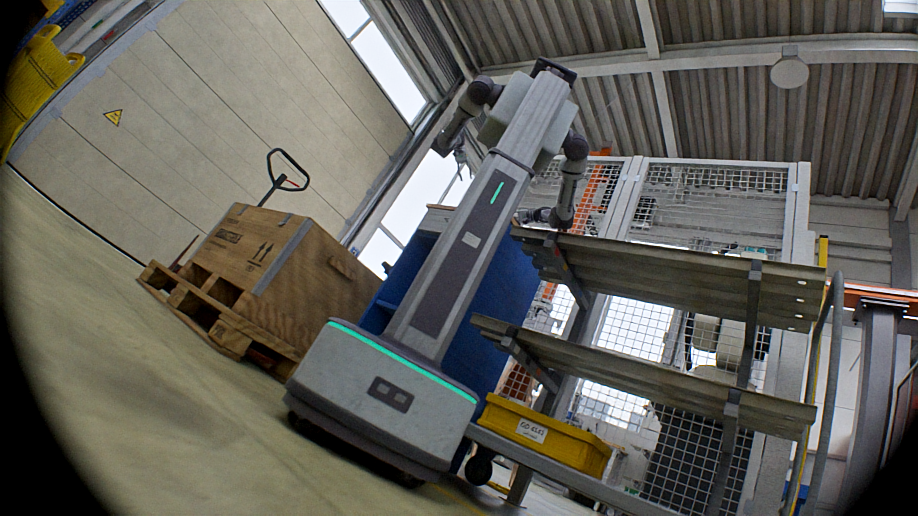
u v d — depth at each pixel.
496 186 1.260
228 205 4.725
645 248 1.468
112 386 0.457
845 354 5.216
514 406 1.381
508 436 1.329
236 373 1.203
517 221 2.097
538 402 1.903
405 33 6.670
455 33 7.654
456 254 1.143
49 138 3.281
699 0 5.284
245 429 0.661
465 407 0.983
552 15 6.486
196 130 4.416
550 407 1.751
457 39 7.677
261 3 4.885
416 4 6.897
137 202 3.961
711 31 5.543
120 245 3.855
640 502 0.955
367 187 6.372
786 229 1.894
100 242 3.193
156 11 3.887
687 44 5.753
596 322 2.035
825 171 6.383
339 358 0.930
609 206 2.446
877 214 6.135
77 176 3.507
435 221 2.073
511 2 6.617
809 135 6.039
